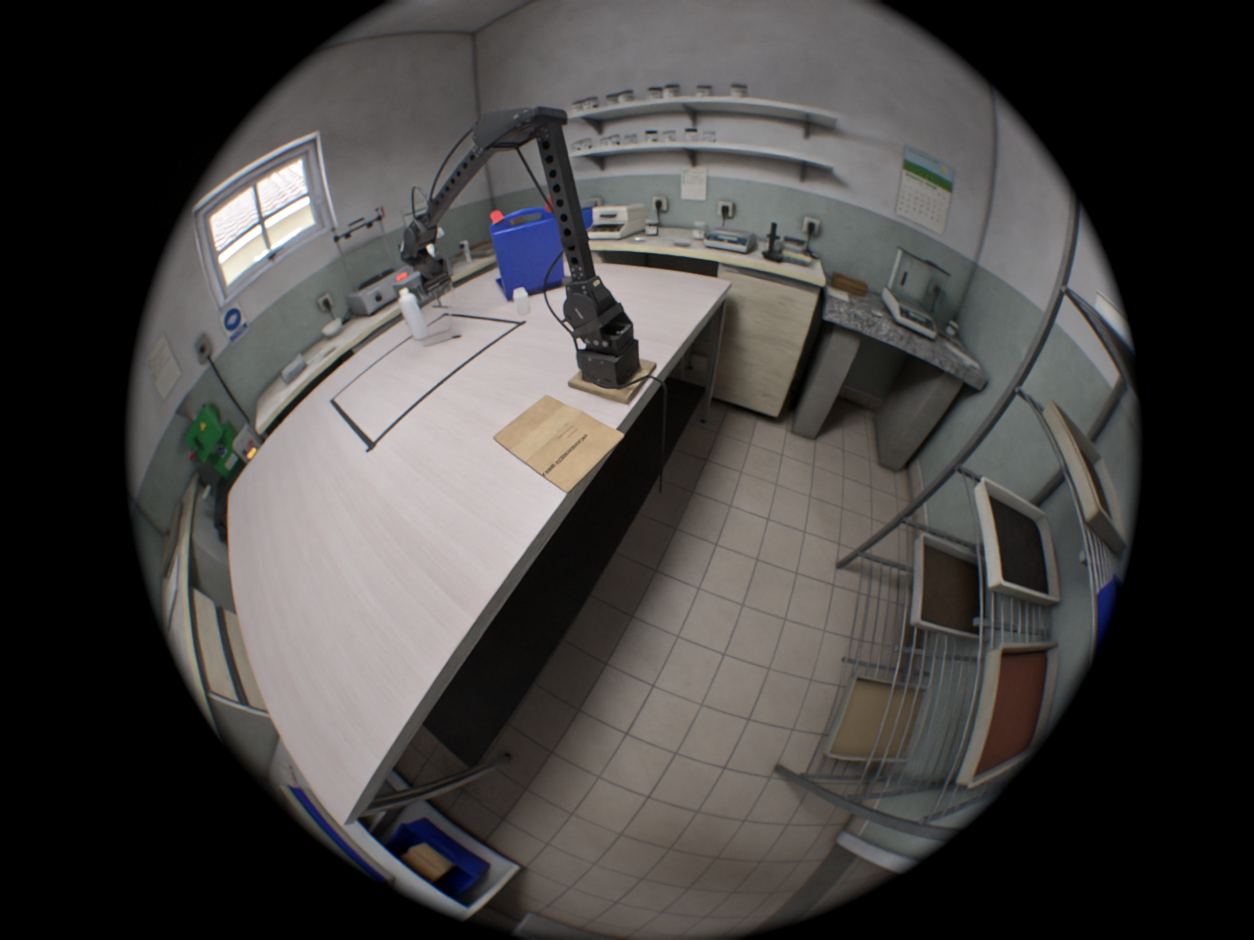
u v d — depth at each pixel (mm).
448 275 676
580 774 604
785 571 1089
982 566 504
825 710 680
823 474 1396
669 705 786
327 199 749
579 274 474
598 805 513
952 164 422
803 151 884
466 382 673
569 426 540
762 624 957
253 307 600
